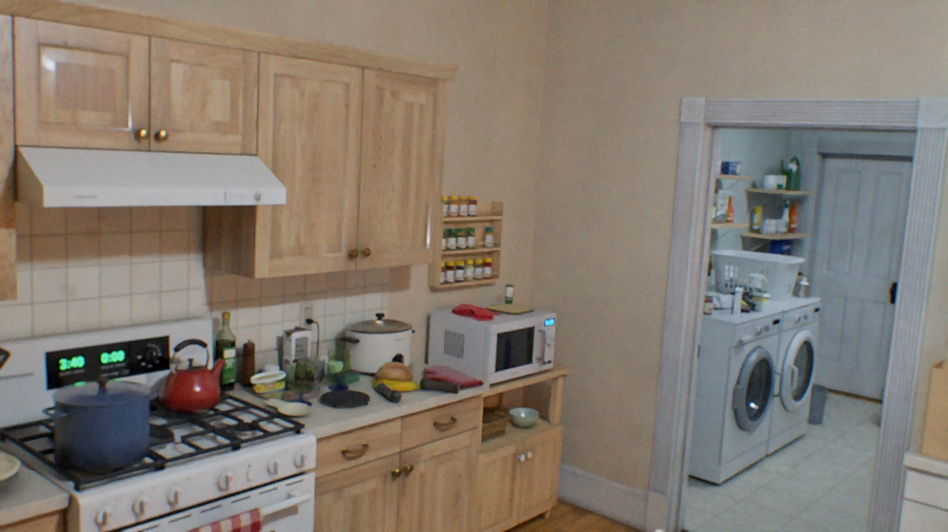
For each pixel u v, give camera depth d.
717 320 4.849
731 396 4.872
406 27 3.721
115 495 2.228
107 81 2.432
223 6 3.040
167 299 3.016
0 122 2.232
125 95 2.484
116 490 2.237
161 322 3.010
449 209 4.040
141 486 2.284
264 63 2.817
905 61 3.362
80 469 2.250
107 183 2.316
